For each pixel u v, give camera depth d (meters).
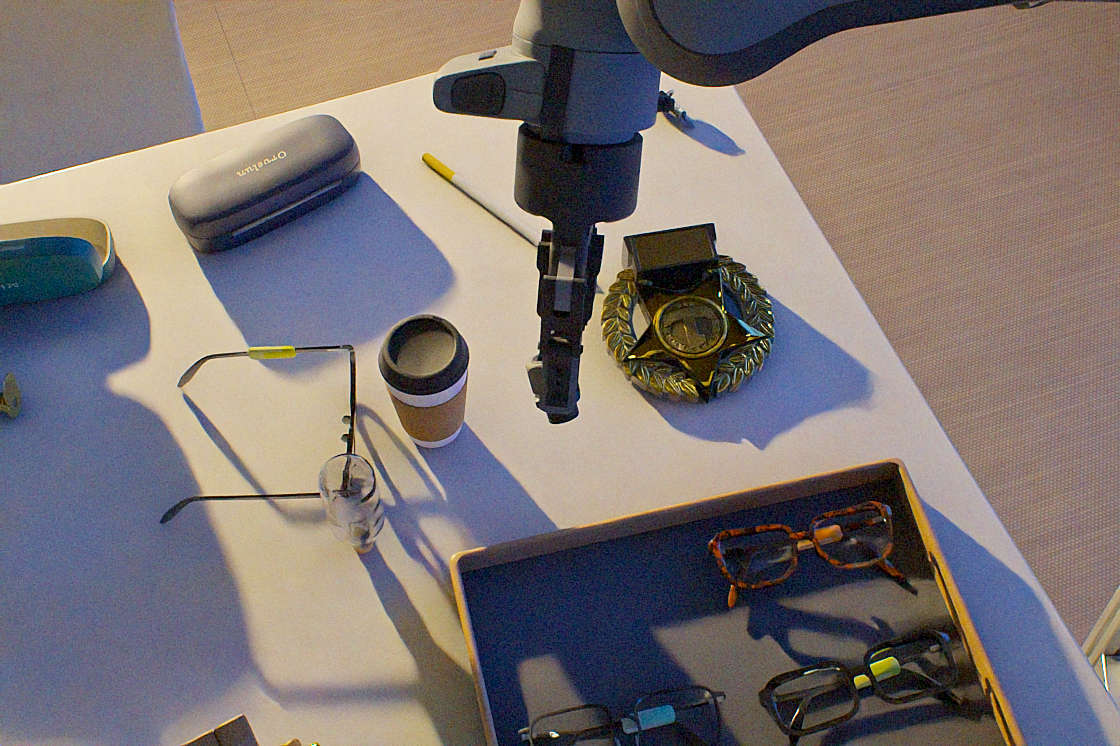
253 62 2.491
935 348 2.153
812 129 2.393
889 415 1.202
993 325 2.174
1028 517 1.999
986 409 2.094
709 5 0.742
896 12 0.743
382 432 1.199
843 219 2.289
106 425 1.206
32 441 1.199
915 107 2.416
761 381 1.221
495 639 1.089
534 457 1.184
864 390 1.215
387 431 1.199
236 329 1.257
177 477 1.178
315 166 1.296
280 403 1.215
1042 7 2.537
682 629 1.092
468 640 1.067
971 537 1.140
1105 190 2.313
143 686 1.082
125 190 1.344
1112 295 2.201
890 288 2.214
